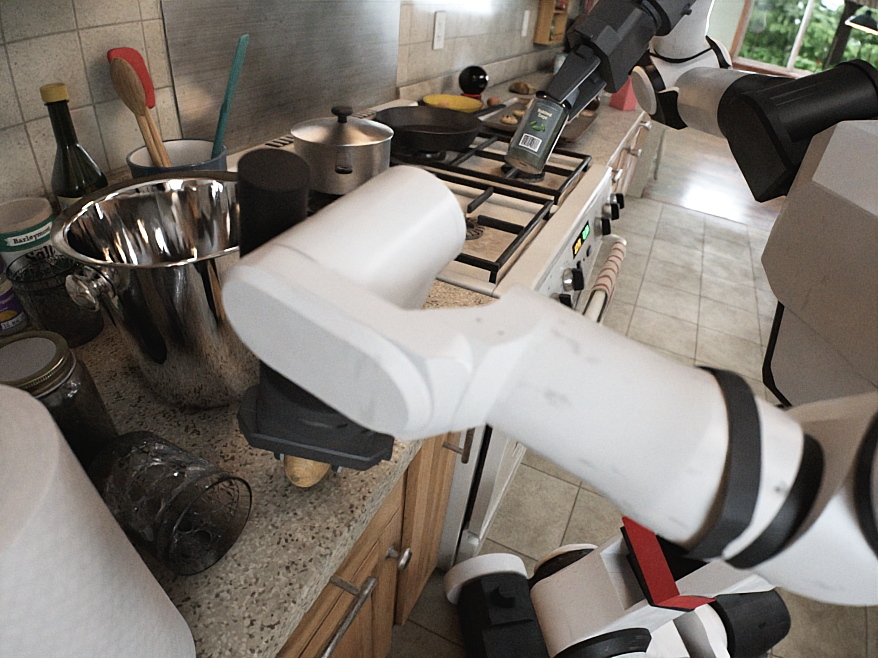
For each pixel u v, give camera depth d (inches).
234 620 13.50
